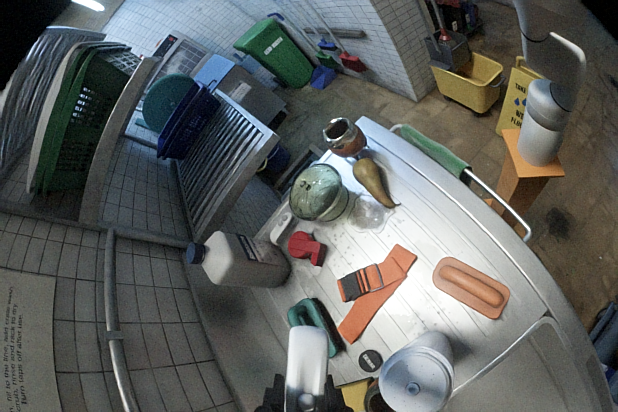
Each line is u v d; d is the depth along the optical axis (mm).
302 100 1924
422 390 232
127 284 380
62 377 150
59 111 131
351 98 1617
